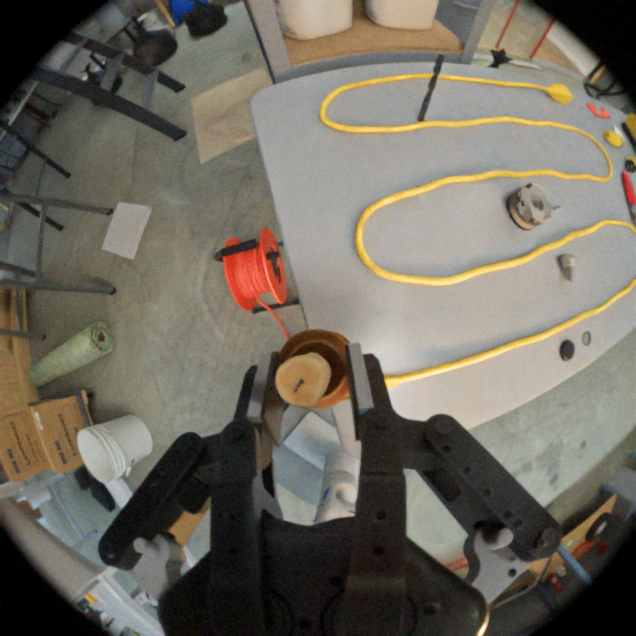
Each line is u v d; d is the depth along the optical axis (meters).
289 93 0.316
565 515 0.859
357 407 0.080
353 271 0.303
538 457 0.924
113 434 0.900
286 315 1.064
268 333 1.071
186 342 1.111
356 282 0.303
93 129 1.276
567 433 0.904
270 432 0.087
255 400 0.088
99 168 1.227
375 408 0.084
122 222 1.126
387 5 0.231
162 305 1.128
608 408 0.858
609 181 0.248
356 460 0.724
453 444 0.062
